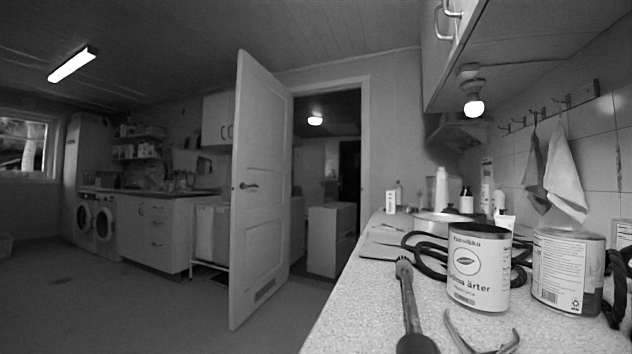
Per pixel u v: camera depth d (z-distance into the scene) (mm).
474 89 696
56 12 1216
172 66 2040
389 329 209
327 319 225
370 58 1813
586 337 173
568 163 495
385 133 1737
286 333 1294
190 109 2681
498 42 492
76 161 2641
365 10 1329
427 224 589
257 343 1199
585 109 467
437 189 933
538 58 537
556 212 574
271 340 1229
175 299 1606
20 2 1060
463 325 211
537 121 651
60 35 1453
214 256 1864
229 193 2346
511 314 224
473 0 401
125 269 2069
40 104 2575
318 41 1667
